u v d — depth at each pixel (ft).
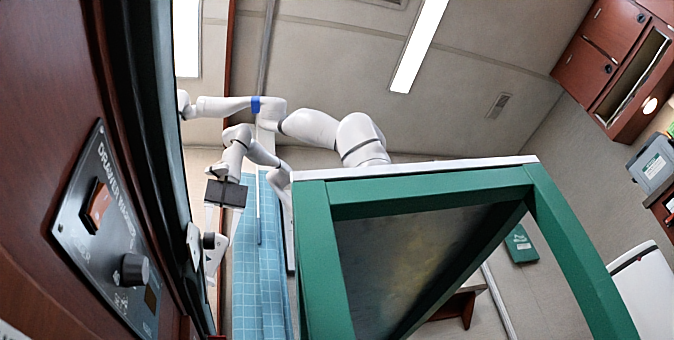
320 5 5.242
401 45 6.086
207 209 3.067
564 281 6.783
